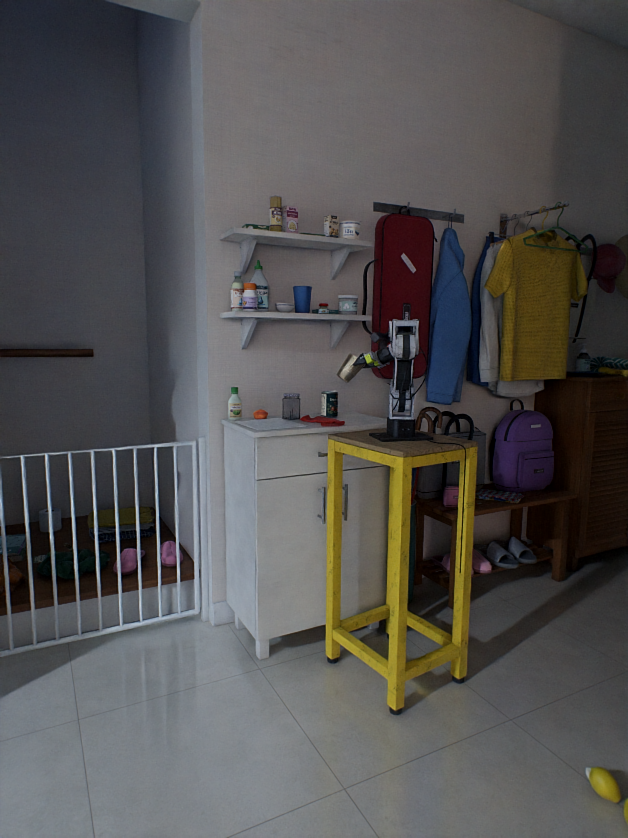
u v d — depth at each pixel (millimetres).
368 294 2418
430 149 2469
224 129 2047
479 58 2528
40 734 1642
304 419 2091
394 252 2341
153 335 3012
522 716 1737
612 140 2993
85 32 2843
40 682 1891
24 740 1617
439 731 1667
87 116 2895
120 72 2939
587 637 2207
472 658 2054
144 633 2213
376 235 2346
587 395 2683
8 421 2906
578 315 2904
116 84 2938
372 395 2494
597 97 2901
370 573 2159
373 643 2151
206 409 2181
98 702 1789
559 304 2581
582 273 2602
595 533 2829
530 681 1917
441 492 2599
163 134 2554
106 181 2975
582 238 2757
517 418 2649
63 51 2809
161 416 2945
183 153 2268
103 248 3009
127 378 3152
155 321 2945
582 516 2758
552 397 2862
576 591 2616
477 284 2598
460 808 1392
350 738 1635
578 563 2949
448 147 2512
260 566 1935
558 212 2877
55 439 3020
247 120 2081
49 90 2803
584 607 2458
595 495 2789
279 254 2207
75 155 2892
